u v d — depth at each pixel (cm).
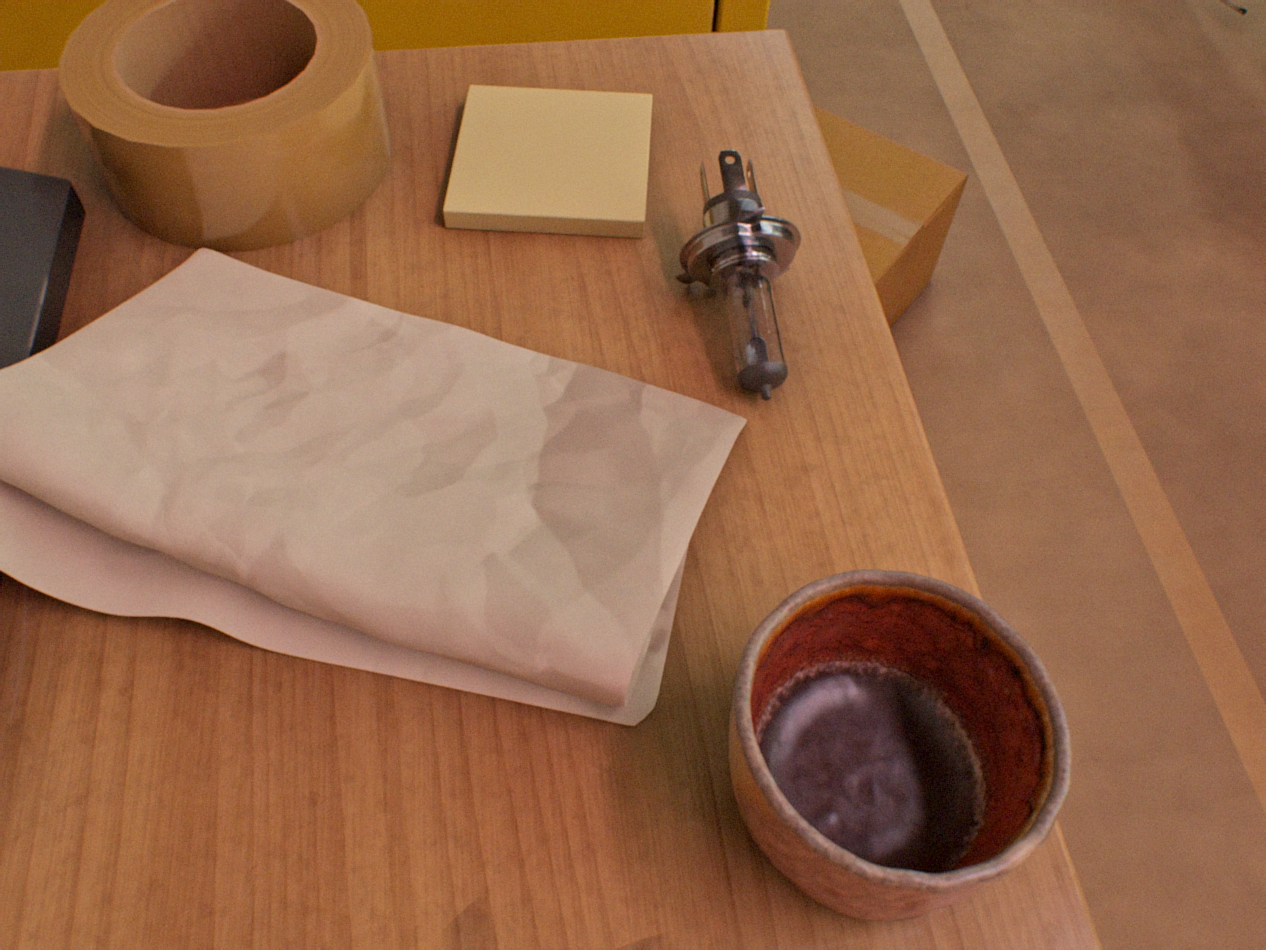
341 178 40.1
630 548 30.7
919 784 28.2
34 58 54.5
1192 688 127.7
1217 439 148.5
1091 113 188.0
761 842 25.7
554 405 35.3
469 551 30.0
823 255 40.7
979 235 170.4
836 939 27.1
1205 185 177.9
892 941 27.1
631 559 30.4
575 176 41.6
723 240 36.1
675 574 32.7
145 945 26.7
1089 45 199.1
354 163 40.3
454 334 37.7
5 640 31.3
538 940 27.0
